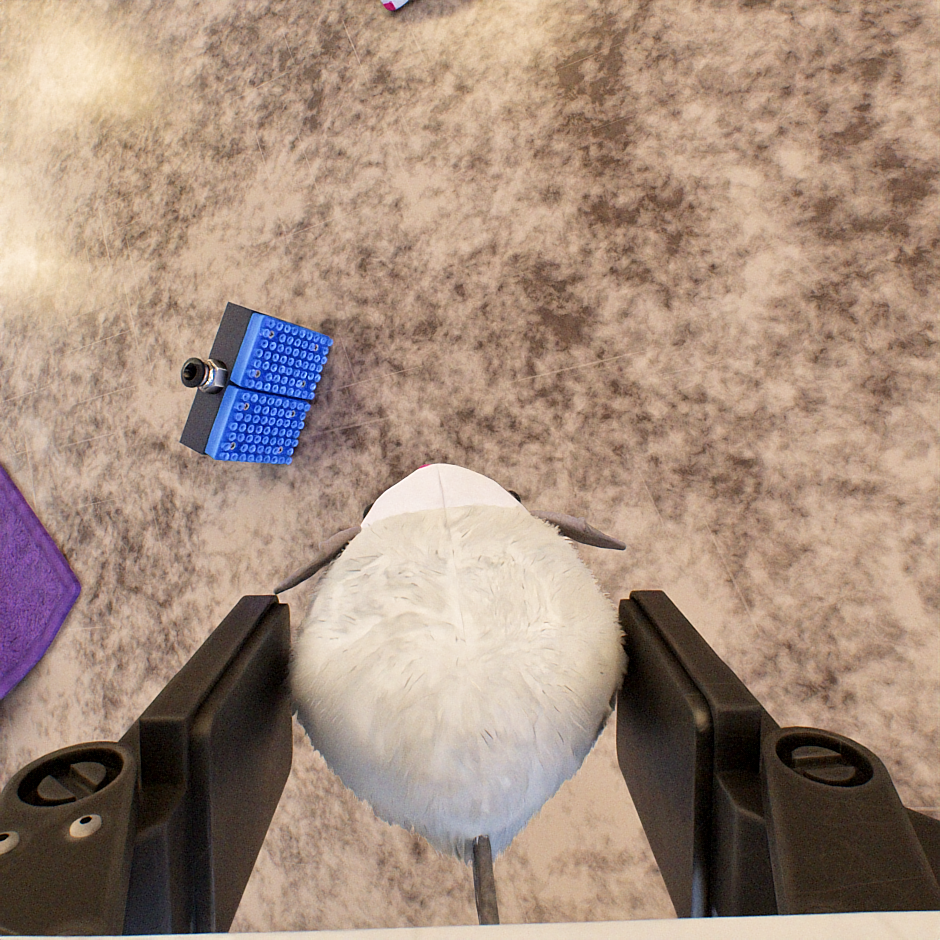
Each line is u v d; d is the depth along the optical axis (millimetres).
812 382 251
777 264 263
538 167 315
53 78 509
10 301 488
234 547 360
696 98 287
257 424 325
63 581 409
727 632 250
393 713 86
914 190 246
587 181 303
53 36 519
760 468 254
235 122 411
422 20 360
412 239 340
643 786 98
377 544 104
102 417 423
